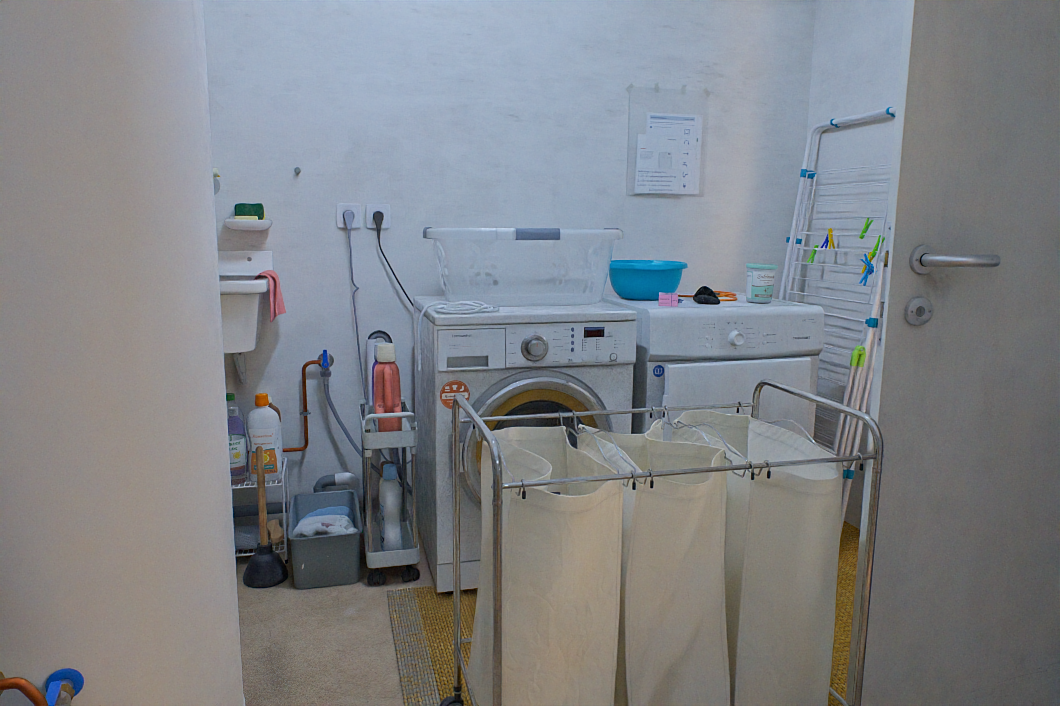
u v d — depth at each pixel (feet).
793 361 7.859
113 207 3.968
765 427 5.470
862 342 9.080
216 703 4.865
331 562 7.619
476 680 5.246
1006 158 4.570
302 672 6.206
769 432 5.430
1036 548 5.122
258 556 7.705
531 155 9.102
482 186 9.012
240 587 7.638
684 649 4.561
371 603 7.343
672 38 9.314
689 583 4.557
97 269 3.948
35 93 3.688
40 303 3.826
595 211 9.419
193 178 4.427
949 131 4.451
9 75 3.631
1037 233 4.709
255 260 8.422
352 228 8.710
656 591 4.385
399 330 9.036
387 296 8.936
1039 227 4.705
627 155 9.408
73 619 4.114
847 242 9.283
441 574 7.352
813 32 9.779
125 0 3.909
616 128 9.317
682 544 4.338
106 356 4.029
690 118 9.509
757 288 8.245
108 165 3.926
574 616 4.188
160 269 4.216
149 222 4.131
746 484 4.560
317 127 8.439
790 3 9.634
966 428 4.827
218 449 4.806
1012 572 5.108
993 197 4.593
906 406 4.695
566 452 5.317
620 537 4.319
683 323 7.553
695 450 4.792
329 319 8.808
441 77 8.692
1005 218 4.638
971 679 5.180
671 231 9.722
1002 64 4.459
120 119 3.947
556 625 4.166
